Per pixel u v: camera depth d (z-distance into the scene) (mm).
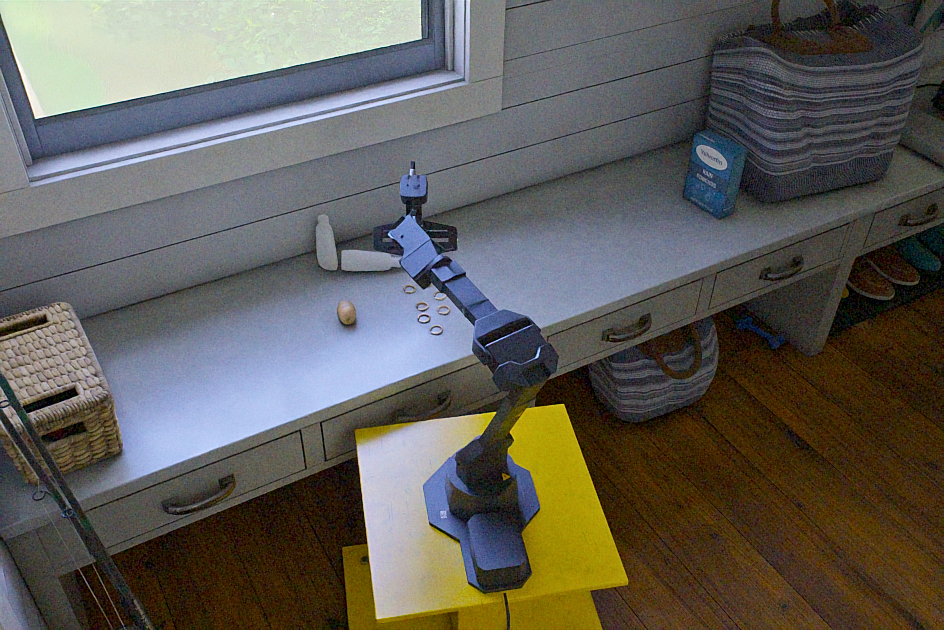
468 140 2189
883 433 2457
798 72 2188
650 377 2364
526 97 2203
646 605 2041
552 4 2086
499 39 2044
